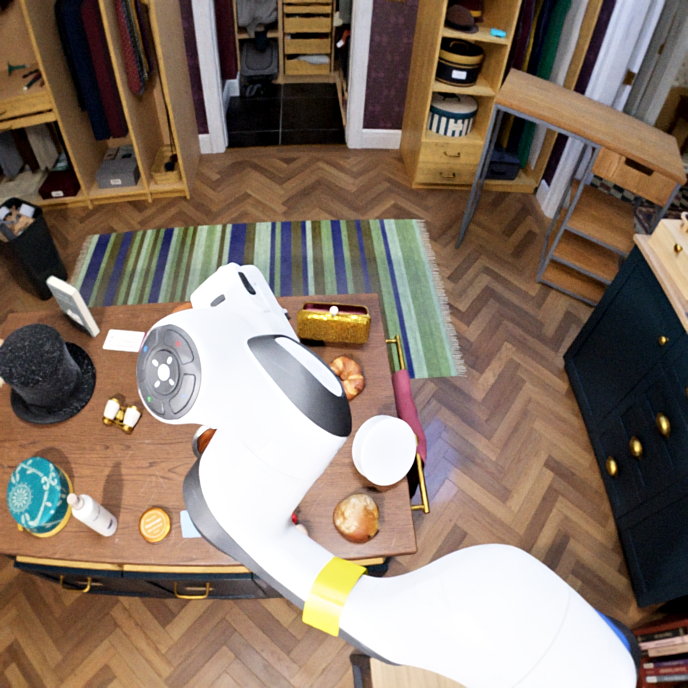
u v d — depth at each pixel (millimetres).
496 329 2435
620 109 2357
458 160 2903
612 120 2018
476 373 2265
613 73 2164
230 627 1540
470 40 2743
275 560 352
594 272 2401
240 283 458
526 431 2089
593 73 2263
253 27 3519
